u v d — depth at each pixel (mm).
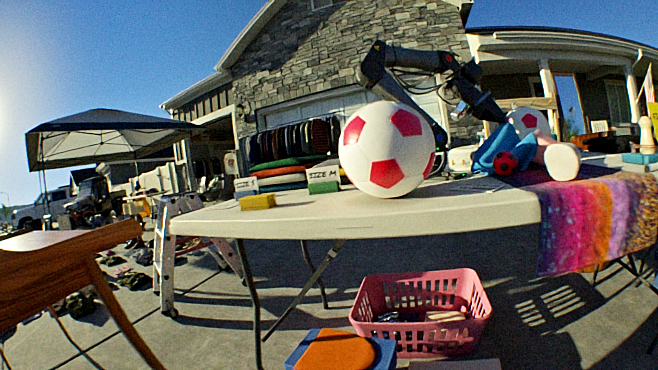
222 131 10542
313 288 1508
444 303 1102
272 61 6044
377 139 391
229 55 6073
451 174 613
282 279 1685
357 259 1881
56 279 238
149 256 2213
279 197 742
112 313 358
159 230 1428
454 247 1751
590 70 4136
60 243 229
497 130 592
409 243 2025
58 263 214
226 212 590
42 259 180
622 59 2496
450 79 642
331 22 5363
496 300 990
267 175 903
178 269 1972
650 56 1737
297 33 5684
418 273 1069
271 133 5367
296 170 869
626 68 2523
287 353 910
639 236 192
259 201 561
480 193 387
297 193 777
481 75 634
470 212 329
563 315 675
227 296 1466
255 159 5645
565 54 3265
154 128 3838
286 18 5712
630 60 2502
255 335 699
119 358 689
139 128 3510
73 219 4652
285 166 893
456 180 565
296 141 5134
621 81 3798
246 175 5845
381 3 4862
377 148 392
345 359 595
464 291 989
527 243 1463
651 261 527
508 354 632
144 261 2110
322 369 562
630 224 203
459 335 689
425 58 602
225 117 7346
